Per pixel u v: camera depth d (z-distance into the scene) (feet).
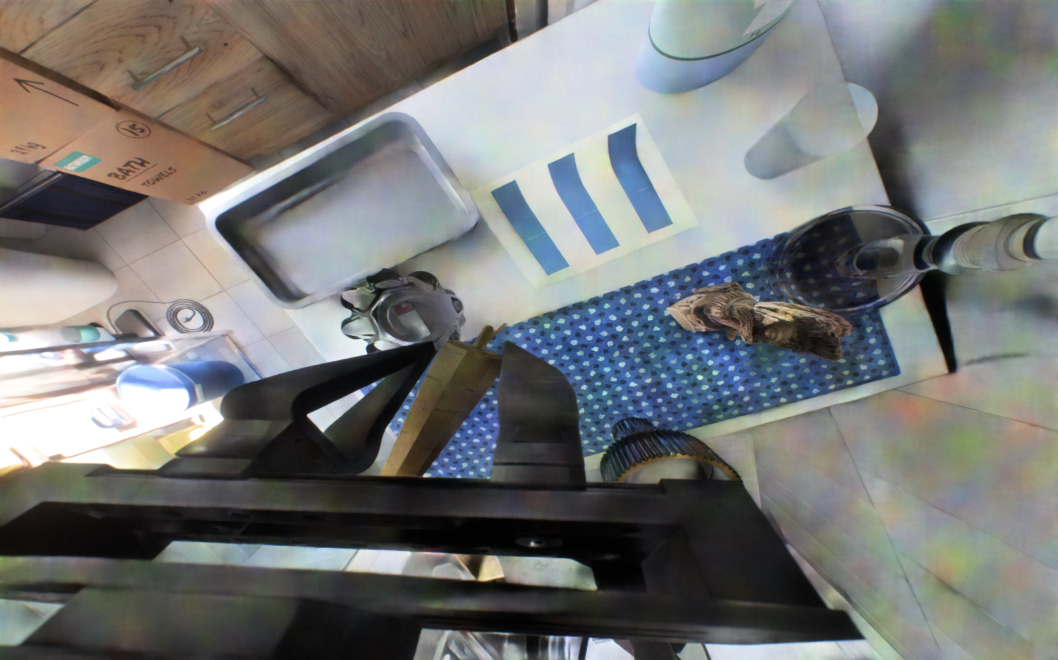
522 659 4.151
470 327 1.024
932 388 1.193
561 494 0.178
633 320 0.968
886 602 2.648
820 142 0.822
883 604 2.718
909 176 0.893
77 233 3.877
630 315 0.965
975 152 0.755
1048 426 0.935
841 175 0.839
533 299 0.985
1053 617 1.289
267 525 0.230
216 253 3.828
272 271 0.988
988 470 1.179
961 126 0.751
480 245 0.951
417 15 2.409
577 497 0.176
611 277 0.951
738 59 0.728
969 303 0.937
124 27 1.870
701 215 0.888
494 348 1.024
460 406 0.414
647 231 0.899
